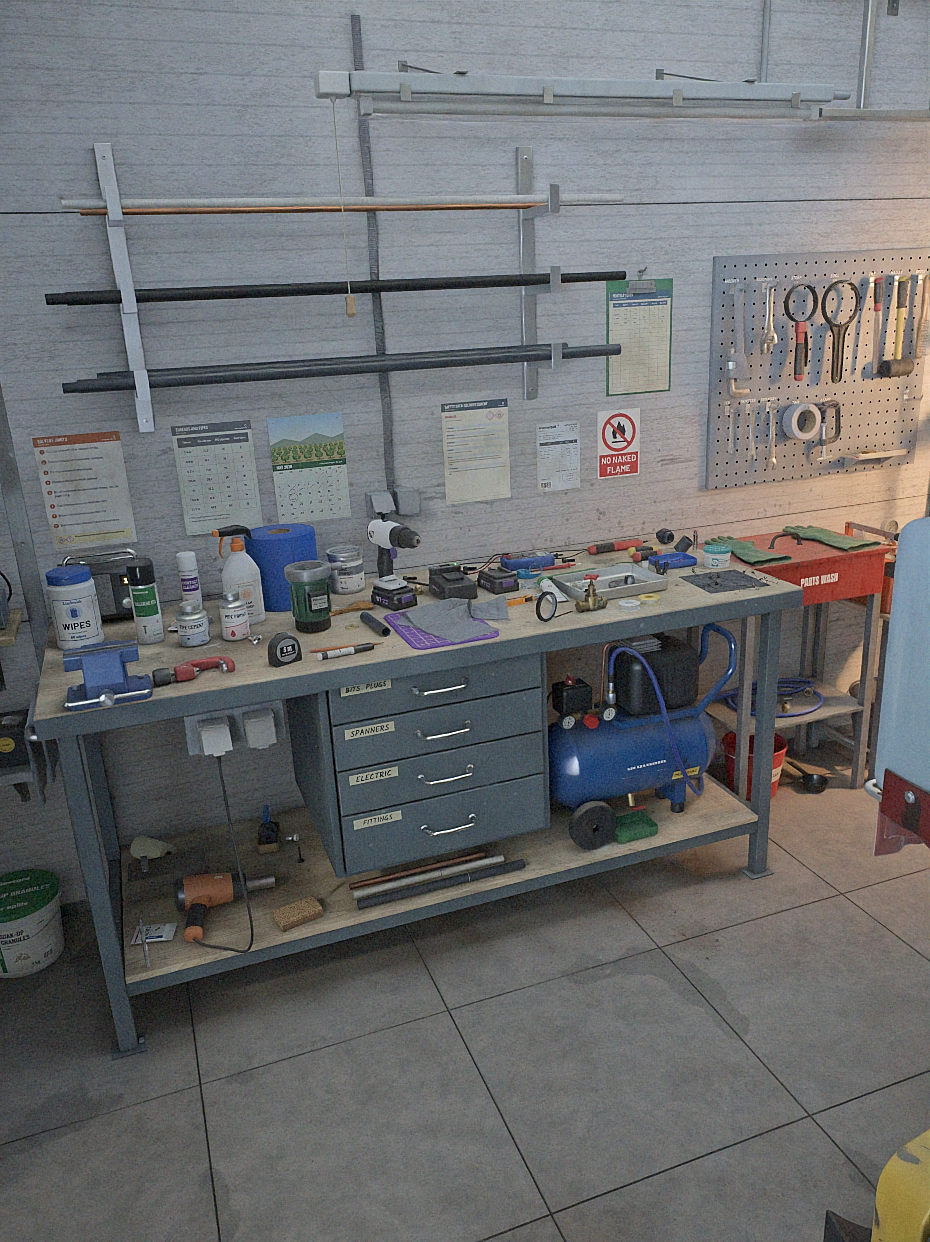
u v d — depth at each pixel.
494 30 2.513
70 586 2.268
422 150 2.536
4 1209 1.883
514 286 2.729
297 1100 2.103
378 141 2.492
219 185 2.393
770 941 2.538
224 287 2.289
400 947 2.589
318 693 2.181
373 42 2.421
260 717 2.123
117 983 2.205
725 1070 2.124
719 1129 1.976
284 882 2.546
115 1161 1.976
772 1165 1.889
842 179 2.995
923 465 3.441
